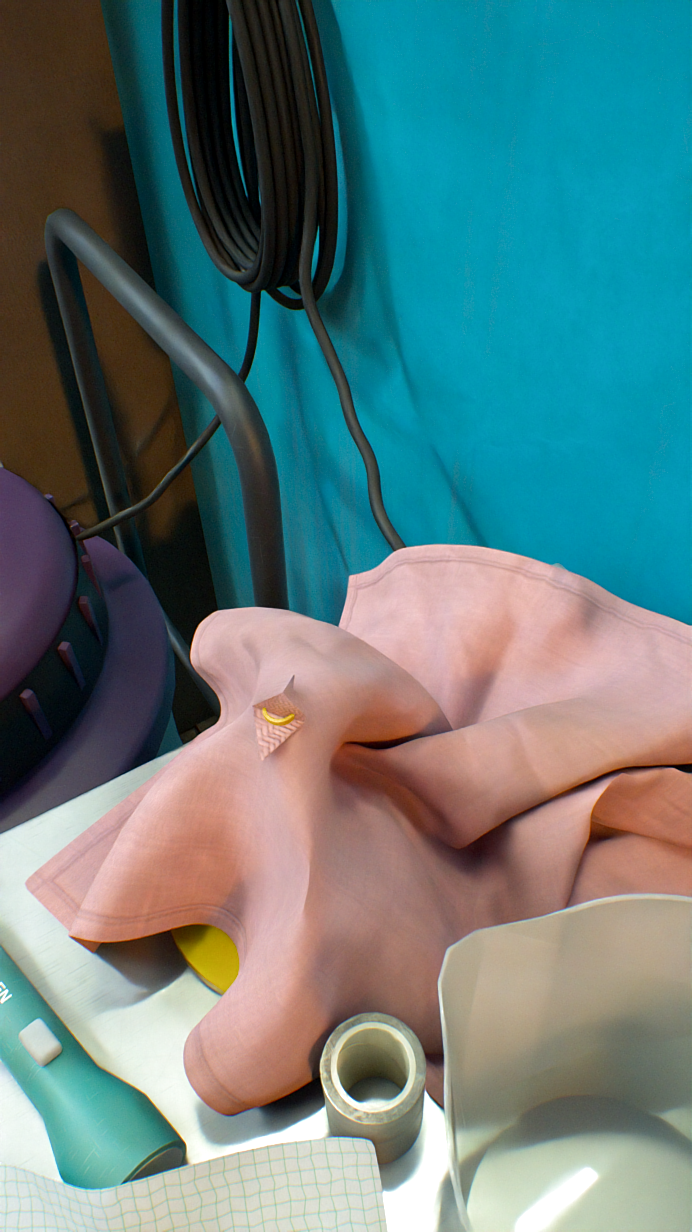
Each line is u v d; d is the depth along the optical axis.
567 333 0.499
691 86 0.375
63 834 0.451
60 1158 0.329
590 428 0.514
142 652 0.791
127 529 1.047
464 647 0.483
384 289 0.644
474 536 0.673
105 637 0.764
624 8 0.387
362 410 0.748
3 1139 0.359
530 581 0.490
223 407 0.584
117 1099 0.336
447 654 0.485
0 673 0.643
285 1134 0.357
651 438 0.475
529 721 0.403
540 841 0.384
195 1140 0.356
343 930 0.330
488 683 0.484
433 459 0.680
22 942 0.414
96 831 0.450
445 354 0.610
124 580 0.853
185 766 0.365
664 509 0.488
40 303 1.026
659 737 0.395
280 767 0.333
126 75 0.899
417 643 0.516
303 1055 0.335
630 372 0.469
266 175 0.601
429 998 0.351
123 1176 0.316
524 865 0.388
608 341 0.474
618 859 0.404
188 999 0.393
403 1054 0.335
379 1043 0.344
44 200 0.963
